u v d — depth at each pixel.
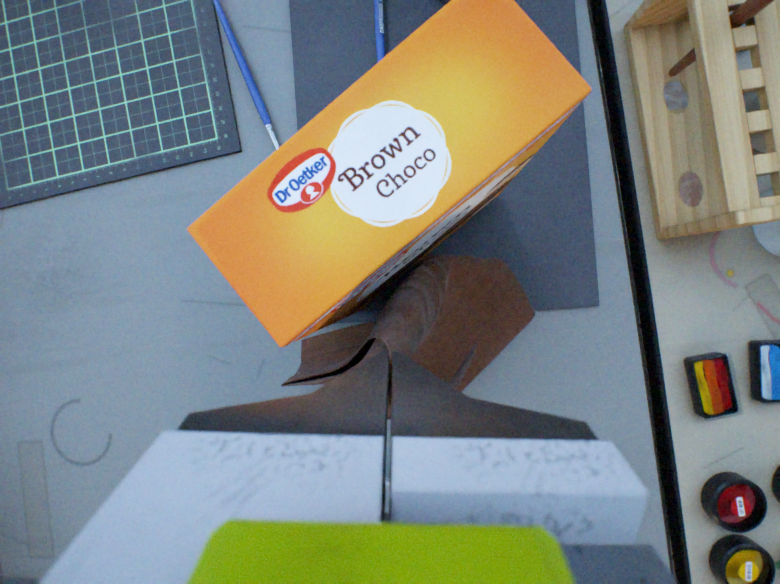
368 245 0.147
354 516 0.051
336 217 0.147
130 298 0.346
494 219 0.321
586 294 0.316
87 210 0.349
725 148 0.268
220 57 0.338
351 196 0.147
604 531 0.058
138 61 0.343
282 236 0.149
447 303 0.296
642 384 0.317
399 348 0.153
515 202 0.320
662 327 0.354
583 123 0.317
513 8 0.143
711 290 0.352
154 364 0.344
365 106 0.147
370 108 0.147
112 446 0.347
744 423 0.349
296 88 0.333
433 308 0.229
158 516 0.050
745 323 0.350
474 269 0.288
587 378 0.320
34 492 0.352
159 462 0.059
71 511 0.349
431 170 0.145
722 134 0.268
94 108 0.345
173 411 0.343
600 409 0.319
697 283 0.353
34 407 0.352
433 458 0.061
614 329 0.319
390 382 0.117
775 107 0.265
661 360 0.355
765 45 0.266
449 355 0.313
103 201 0.348
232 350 0.340
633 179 0.357
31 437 0.352
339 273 0.147
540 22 0.319
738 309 0.350
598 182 0.320
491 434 0.071
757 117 0.266
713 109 0.268
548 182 0.319
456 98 0.145
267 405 0.079
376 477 0.058
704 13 0.269
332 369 0.223
